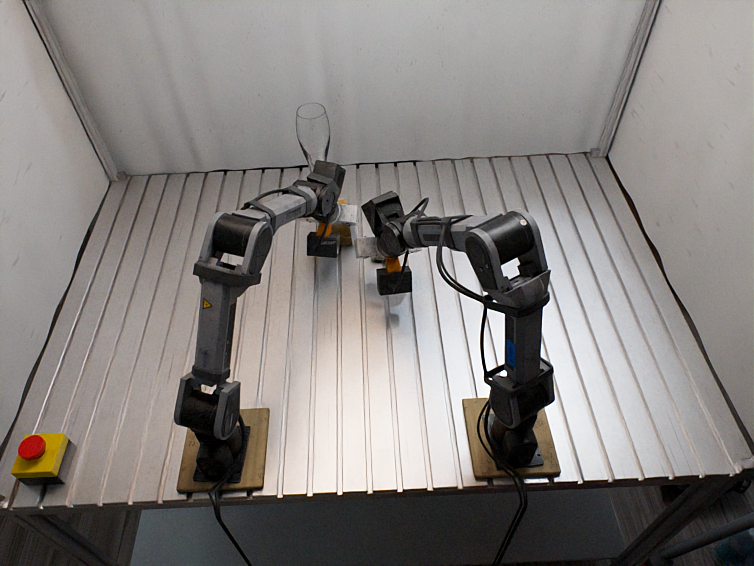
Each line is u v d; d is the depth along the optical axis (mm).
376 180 1499
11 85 1115
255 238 841
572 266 1263
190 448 1003
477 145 1502
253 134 1454
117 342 1180
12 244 1094
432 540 1509
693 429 1005
